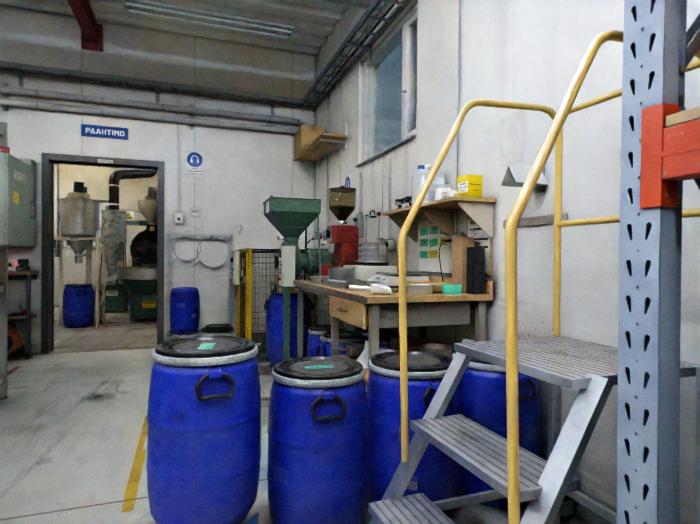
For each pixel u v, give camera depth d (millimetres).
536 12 2200
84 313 6872
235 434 1607
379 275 3098
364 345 2894
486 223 2473
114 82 5134
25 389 3702
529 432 1973
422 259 3219
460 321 2465
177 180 5457
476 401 1989
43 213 5020
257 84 5741
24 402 3377
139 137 5323
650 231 948
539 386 2165
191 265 5518
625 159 1002
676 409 977
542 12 2163
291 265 3931
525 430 1962
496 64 2480
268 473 1807
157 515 1596
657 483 936
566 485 1109
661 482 938
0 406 3288
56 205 9595
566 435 1161
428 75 3179
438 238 3015
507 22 2398
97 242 6807
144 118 5261
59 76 4991
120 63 5253
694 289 1511
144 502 2016
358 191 4472
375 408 1898
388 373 1861
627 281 996
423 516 1461
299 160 5672
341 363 1931
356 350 2748
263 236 5786
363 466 1792
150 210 8055
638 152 974
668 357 941
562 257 2035
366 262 3356
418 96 3315
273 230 5825
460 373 1639
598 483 1858
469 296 2414
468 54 2728
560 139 1810
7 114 4919
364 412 1803
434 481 1825
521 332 2282
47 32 5027
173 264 5454
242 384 1637
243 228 5706
